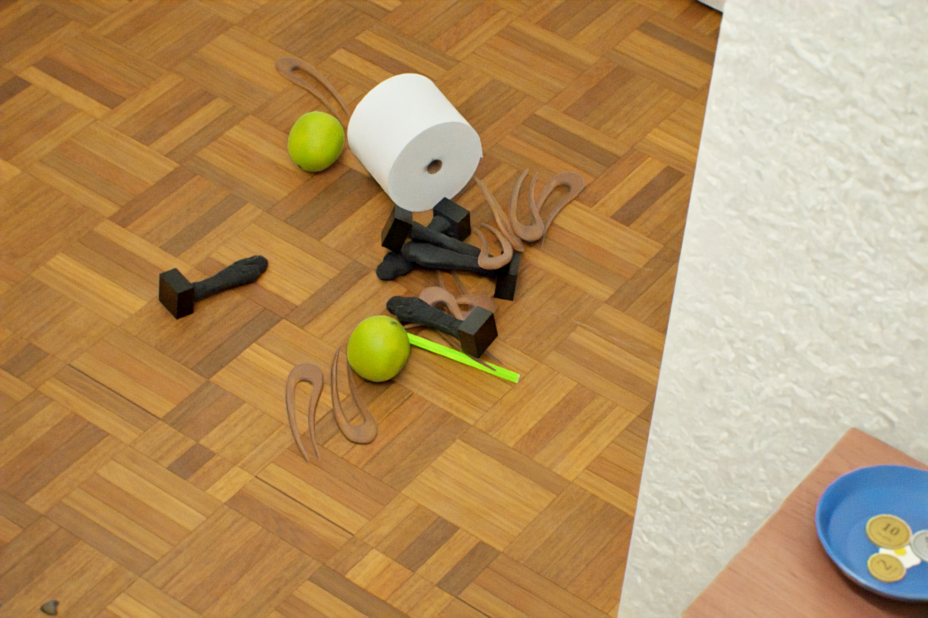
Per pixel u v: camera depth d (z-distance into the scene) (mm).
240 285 2937
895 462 1653
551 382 2860
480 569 2645
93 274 2931
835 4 1541
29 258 2942
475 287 2967
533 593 2627
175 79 3210
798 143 1612
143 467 2714
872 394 1683
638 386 2866
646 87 3277
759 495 1795
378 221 3040
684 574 1884
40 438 2733
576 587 2638
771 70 1595
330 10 3344
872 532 1596
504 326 2922
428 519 2691
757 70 1602
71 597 2575
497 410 2820
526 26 3353
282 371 2838
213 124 3150
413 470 2742
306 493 2705
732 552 1841
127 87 3190
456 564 2648
